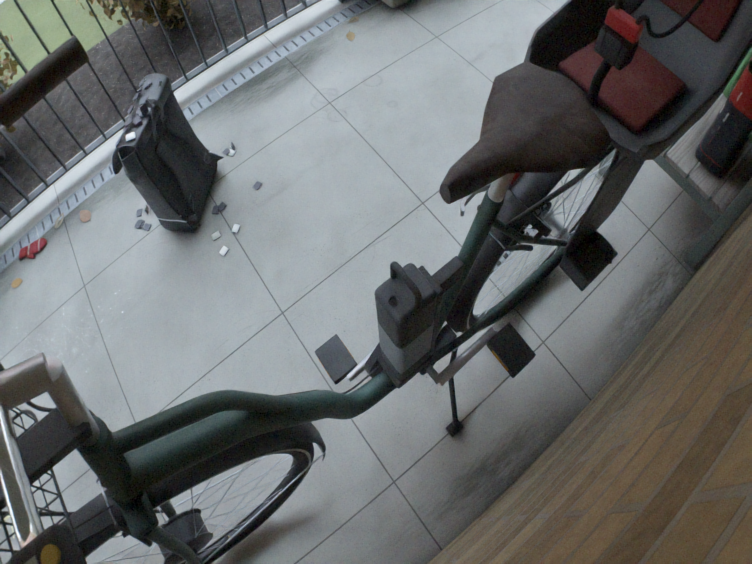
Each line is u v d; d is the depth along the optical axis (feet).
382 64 6.320
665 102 2.367
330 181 5.547
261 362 4.708
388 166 5.566
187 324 4.948
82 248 5.513
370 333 4.741
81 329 5.036
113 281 5.261
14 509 0.867
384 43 6.509
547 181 2.647
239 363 4.722
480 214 2.470
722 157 3.889
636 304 4.606
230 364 4.725
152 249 5.391
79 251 5.499
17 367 1.047
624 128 2.351
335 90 6.177
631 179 3.081
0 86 4.394
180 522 2.831
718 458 0.825
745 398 0.923
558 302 4.699
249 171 5.726
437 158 5.560
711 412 1.075
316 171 5.627
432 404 4.401
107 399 4.661
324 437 4.356
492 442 4.204
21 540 0.835
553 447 3.727
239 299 5.017
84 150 5.803
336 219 5.322
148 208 5.616
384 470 4.190
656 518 0.875
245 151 5.870
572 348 4.489
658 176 5.234
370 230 5.226
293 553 3.939
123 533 2.024
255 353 4.753
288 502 4.131
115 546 4.022
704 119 4.420
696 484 0.828
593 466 1.854
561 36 2.622
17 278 5.427
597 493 1.455
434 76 6.144
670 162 4.259
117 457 1.573
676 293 4.608
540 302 4.717
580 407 4.246
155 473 1.829
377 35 6.600
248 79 6.446
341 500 4.108
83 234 5.605
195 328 4.921
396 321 2.424
